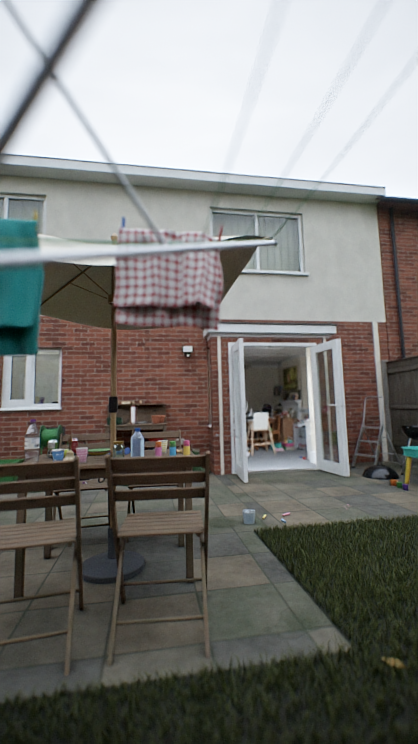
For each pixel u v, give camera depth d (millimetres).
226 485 4817
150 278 1285
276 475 5434
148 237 1309
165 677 1370
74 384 5794
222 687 1270
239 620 1748
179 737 1113
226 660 1473
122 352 5979
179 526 1817
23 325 1190
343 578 2088
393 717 1187
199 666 1442
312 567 2305
